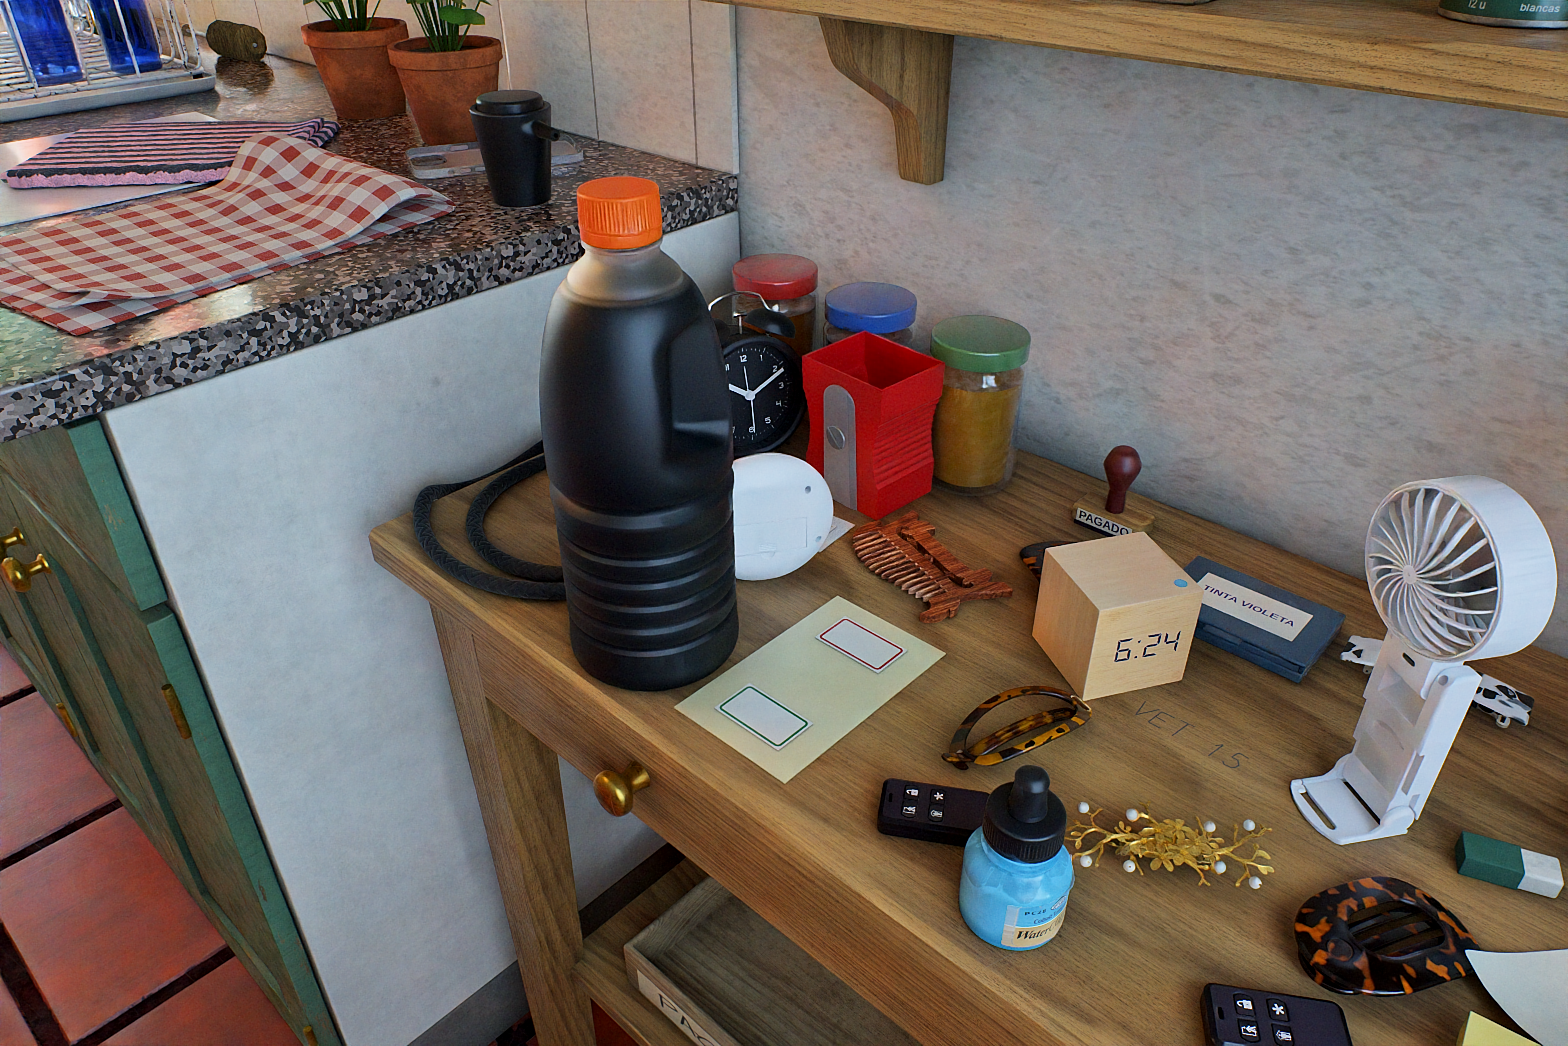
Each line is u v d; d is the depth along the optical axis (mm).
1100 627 620
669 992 1010
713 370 592
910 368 816
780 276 910
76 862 1473
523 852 961
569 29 1102
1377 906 528
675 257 1011
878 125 901
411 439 873
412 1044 1151
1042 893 489
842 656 684
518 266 887
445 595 754
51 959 1348
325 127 1156
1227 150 718
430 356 857
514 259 881
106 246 844
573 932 1066
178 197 944
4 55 1432
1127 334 822
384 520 882
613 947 1107
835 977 1069
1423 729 525
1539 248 622
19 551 1159
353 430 831
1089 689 646
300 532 830
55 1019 1283
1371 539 529
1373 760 566
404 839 1031
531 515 826
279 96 1327
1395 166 655
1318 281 712
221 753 862
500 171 922
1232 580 726
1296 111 680
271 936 976
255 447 779
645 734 633
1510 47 468
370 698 939
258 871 931
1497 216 630
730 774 602
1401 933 508
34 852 1492
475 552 784
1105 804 583
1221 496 823
